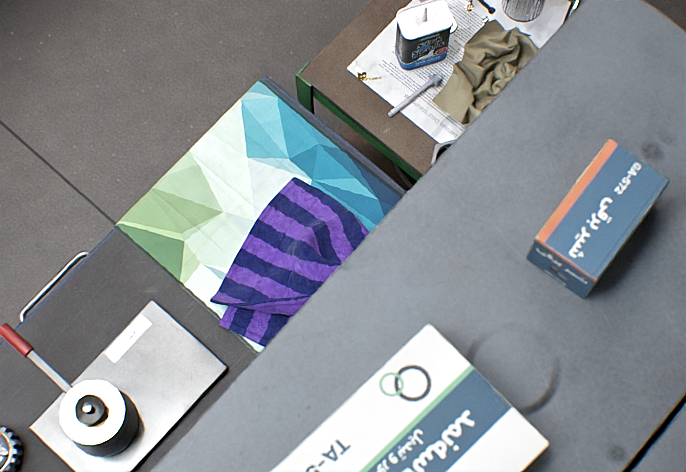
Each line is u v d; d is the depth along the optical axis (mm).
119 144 2709
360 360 864
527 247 888
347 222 1693
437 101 1793
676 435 846
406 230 893
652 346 865
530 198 900
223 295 1675
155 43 2783
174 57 2772
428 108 1791
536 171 906
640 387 856
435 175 906
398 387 817
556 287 879
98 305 1686
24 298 2604
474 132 916
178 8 2810
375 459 803
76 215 2659
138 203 1732
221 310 1681
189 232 1716
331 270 1639
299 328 872
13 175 2689
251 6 2809
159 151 2703
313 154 1750
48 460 1622
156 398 1634
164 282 1695
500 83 1779
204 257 1704
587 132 915
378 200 1727
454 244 889
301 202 1717
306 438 848
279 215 1712
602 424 848
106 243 1713
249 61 2767
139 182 2681
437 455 803
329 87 1804
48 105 2739
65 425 1542
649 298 875
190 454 845
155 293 1690
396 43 1780
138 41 2785
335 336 869
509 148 912
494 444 805
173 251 1707
